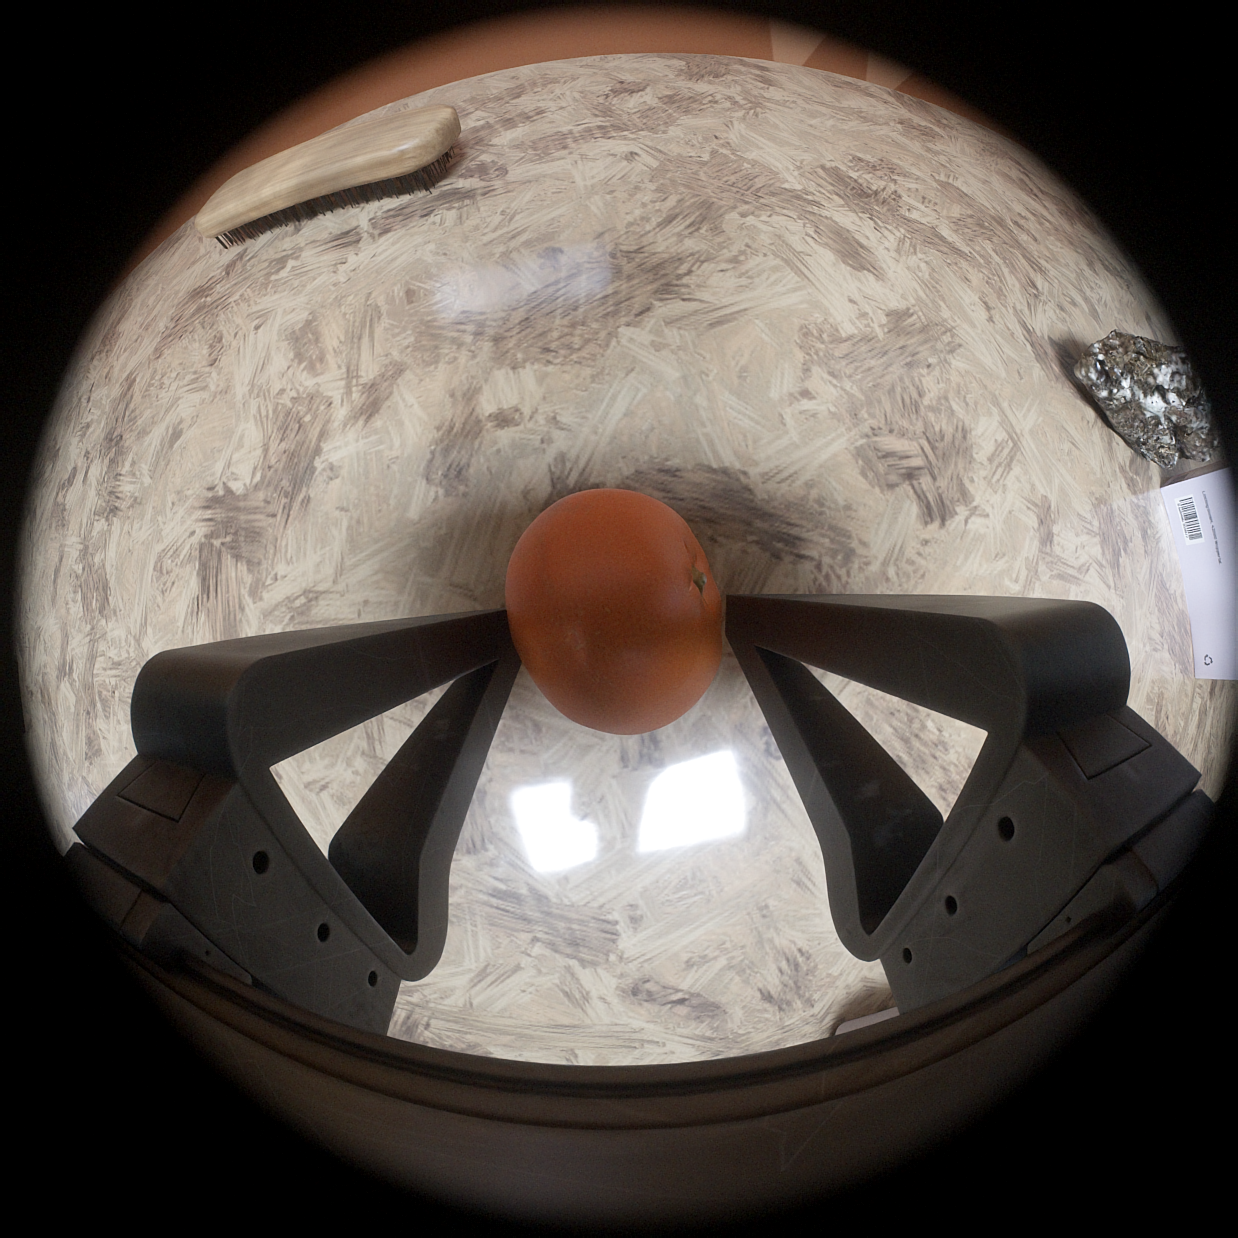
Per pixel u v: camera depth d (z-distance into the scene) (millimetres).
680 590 77
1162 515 128
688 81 137
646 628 72
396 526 123
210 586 122
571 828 120
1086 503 127
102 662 119
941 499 125
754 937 119
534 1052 116
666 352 126
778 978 118
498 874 119
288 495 123
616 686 74
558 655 74
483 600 123
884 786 58
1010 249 134
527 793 120
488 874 119
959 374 128
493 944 118
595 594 71
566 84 136
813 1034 117
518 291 127
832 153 134
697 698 87
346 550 123
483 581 123
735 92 136
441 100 135
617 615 71
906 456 126
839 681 123
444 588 123
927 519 125
